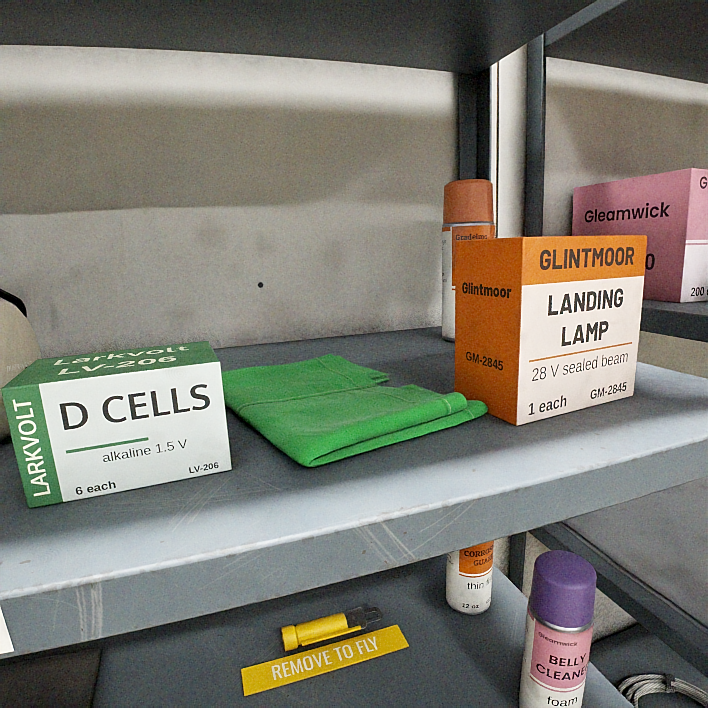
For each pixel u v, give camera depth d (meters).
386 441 0.281
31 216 0.529
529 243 0.282
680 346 0.916
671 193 0.572
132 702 0.527
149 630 0.639
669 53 0.665
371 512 0.214
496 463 0.256
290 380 0.412
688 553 0.679
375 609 0.647
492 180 0.709
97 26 0.457
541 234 0.746
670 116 0.795
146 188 0.563
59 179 0.531
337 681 0.552
